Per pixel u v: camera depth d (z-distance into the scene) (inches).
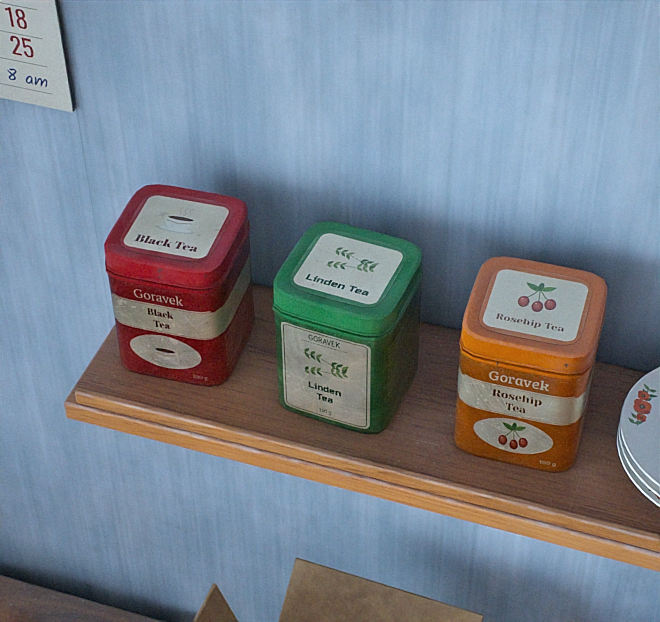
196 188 42.85
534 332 36.53
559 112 36.91
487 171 38.89
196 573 56.49
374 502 49.92
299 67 38.67
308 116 39.66
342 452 39.49
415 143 39.06
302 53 38.33
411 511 49.57
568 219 39.06
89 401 40.66
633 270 39.49
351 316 37.07
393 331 37.83
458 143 38.59
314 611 48.27
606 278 39.98
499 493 38.40
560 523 37.46
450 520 49.20
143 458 52.66
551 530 37.64
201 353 40.42
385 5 36.51
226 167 41.90
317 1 37.10
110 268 39.27
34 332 49.89
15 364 51.44
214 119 40.85
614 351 41.66
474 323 36.75
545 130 37.41
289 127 40.14
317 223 39.73
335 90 38.77
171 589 57.84
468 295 42.09
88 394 40.55
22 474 55.90
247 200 42.49
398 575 52.23
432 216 40.56
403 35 36.92
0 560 60.64
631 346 41.33
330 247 39.02
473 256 41.04
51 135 43.38
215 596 46.60
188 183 42.83
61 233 46.11
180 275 38.54
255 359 42.15
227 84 39.86
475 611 52.12
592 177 37.90
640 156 36.99
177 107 41.01
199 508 53.57
